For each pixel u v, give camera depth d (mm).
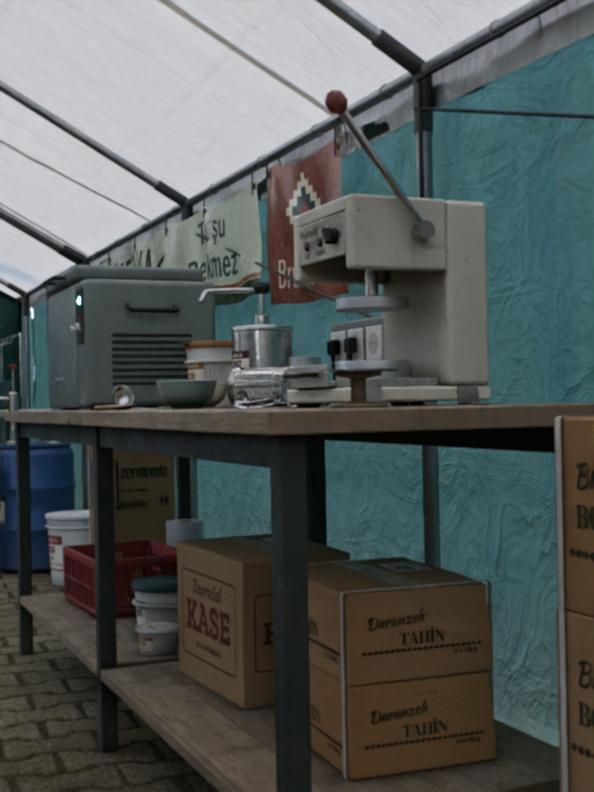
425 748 1844
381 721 1817
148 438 2217
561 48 2388
